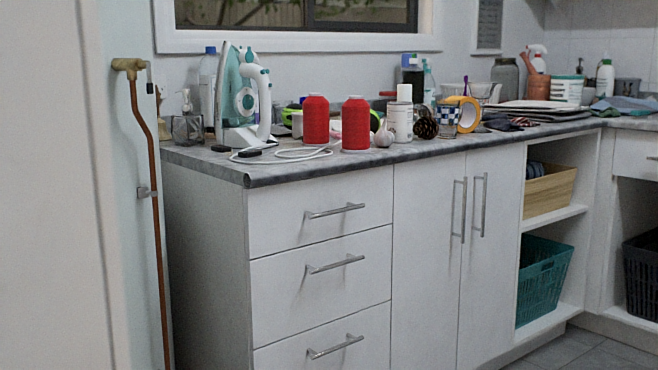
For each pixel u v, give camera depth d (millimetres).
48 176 512
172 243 1642
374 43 2319
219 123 1594
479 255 1874
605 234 2312
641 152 2152
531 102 2341
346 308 1540
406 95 1757
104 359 573
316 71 2188
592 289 2384
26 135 496
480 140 1742
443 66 2621
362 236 1531
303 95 2170
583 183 2297
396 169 1567
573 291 2399
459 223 1780
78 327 552
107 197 548
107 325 570
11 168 493
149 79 1147
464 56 2699
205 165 1415
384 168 1538
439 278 1765
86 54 514
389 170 1551
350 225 1497
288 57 2100
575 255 2368
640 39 2696
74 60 509
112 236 557
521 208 1979
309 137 1589
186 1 7489
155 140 1348
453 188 1732
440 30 2543
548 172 2375
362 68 2326
